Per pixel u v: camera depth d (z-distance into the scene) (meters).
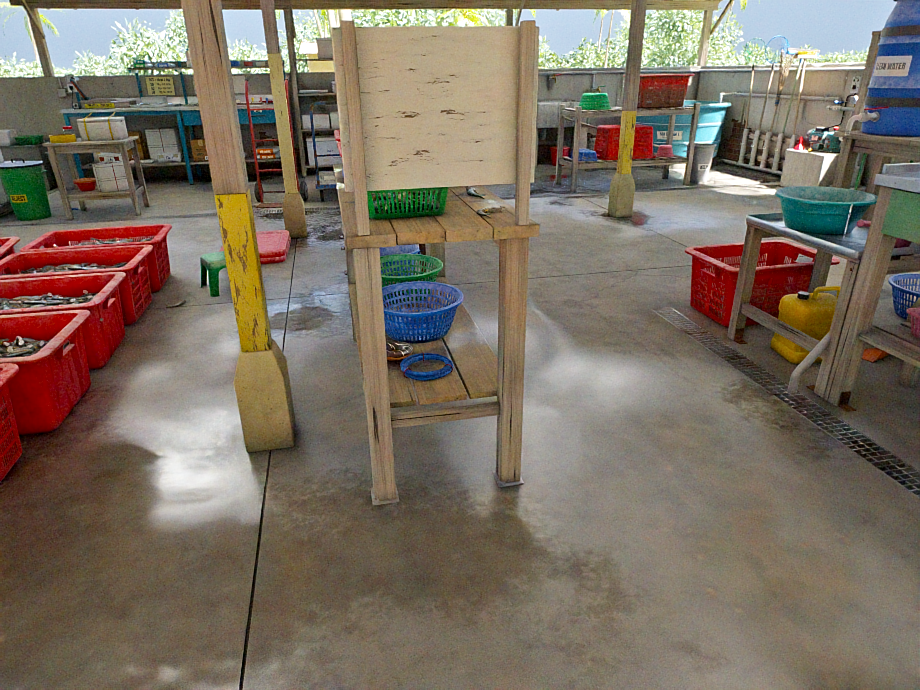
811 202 2.349
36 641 1.387
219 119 1.677
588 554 1.610
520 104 1.416
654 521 1.724
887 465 1.949
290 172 4.594
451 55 1.367
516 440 1.826
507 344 1.689
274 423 2.041
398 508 1.792
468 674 1.295
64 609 1.469
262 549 1.645
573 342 2.863
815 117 6.599
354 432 2.174
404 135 1.415
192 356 2.783
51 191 6.888
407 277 2.393
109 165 5.486
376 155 1.420
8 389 1.991
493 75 1.402
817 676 1.279
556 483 1.889
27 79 6.959
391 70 1.354
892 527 1.687
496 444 1.889
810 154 6.077
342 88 1.348
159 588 1.525
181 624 1.424
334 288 3.634
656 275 3.770
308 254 4.326
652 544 1.641
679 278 3.710
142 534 1.706
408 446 2.088
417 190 1.594
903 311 3.041
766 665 1.304
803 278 2.941
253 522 1.745
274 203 6.027
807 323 2.533
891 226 1.969
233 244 1.816
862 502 1.785
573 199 6.016
